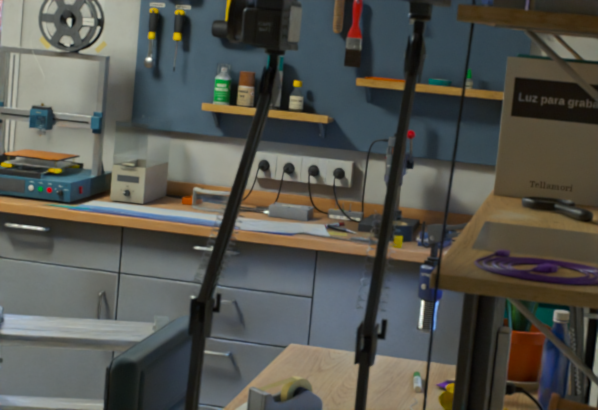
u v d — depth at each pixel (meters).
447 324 4.201
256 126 1.837
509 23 1.574
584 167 2.419
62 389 4.466
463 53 4.636
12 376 4.496
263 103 1.861
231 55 4.792
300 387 2.852
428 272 3.098
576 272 1.712
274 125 4.786
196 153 4.882
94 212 4.359
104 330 3.376
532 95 2.424
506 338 2.360
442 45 4.647
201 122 4.836
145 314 4.386
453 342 4.203
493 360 2.356
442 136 4.677
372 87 4.707
